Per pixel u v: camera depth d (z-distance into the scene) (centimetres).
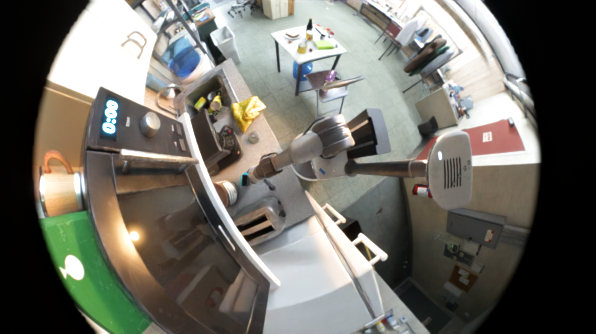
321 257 39.1
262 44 175.7
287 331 21.2
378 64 174.2
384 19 139.3
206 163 48.8
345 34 177.1
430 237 102.0
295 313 21.9
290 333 21.1
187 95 79.4
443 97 92.9
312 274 32.4
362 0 112.0
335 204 166.4
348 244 38.1
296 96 171.4
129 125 9.9
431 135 149.3
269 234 57.3
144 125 12.8
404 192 161.4
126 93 13.2
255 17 180.5
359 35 177.5
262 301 18.3
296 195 76.8
